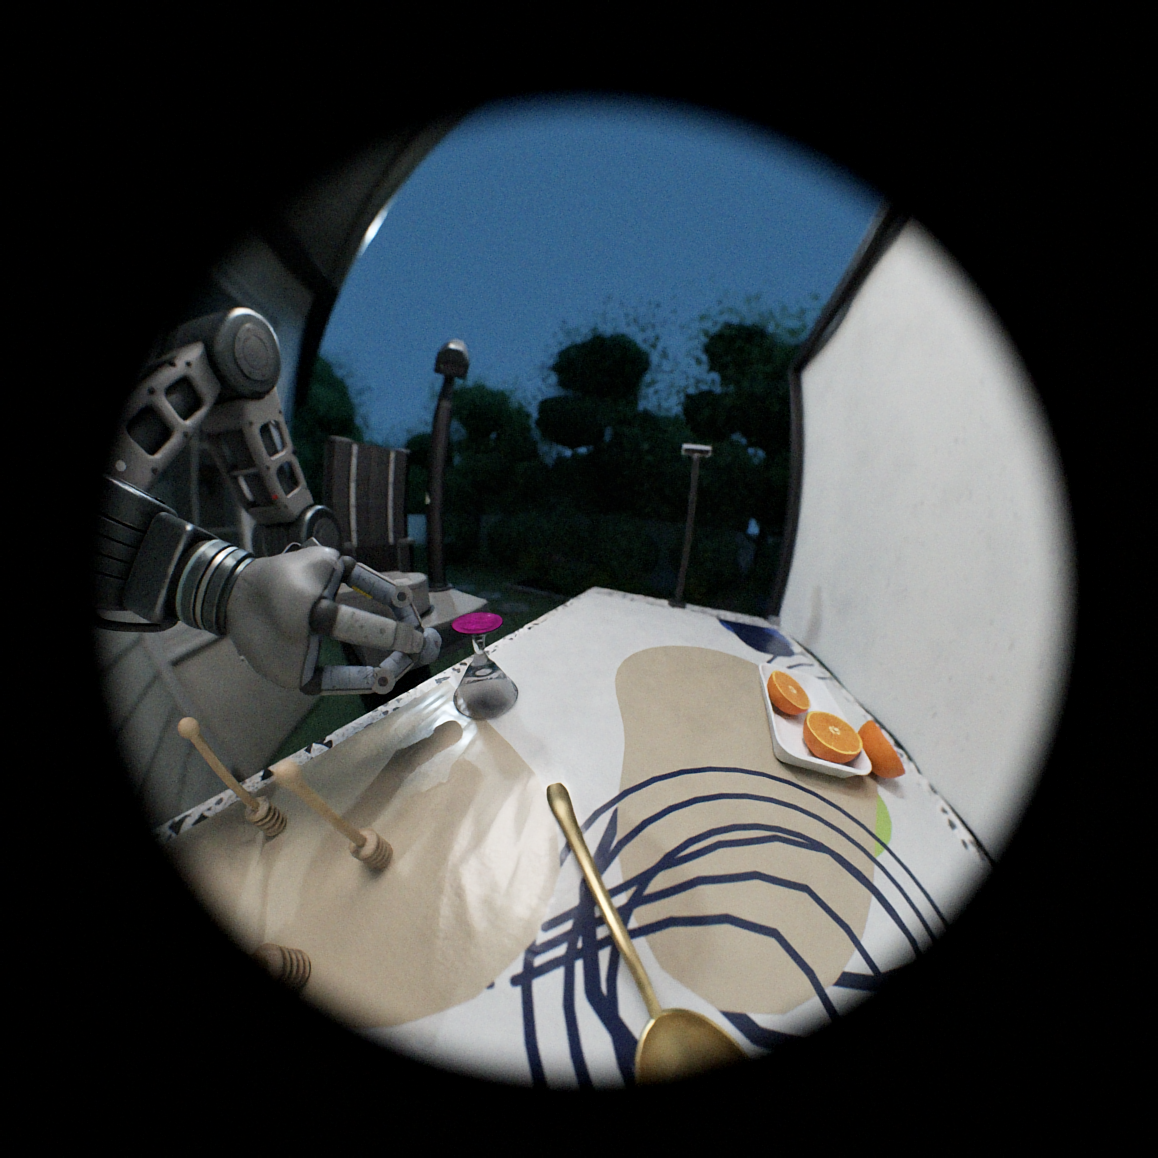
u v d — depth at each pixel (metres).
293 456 0.141
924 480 0.110
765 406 2.310
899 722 0.123
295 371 0.474
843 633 0.289
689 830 0.108
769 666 0.293
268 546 0.148
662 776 0.158
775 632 0.504
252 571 0.055
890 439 0.155
